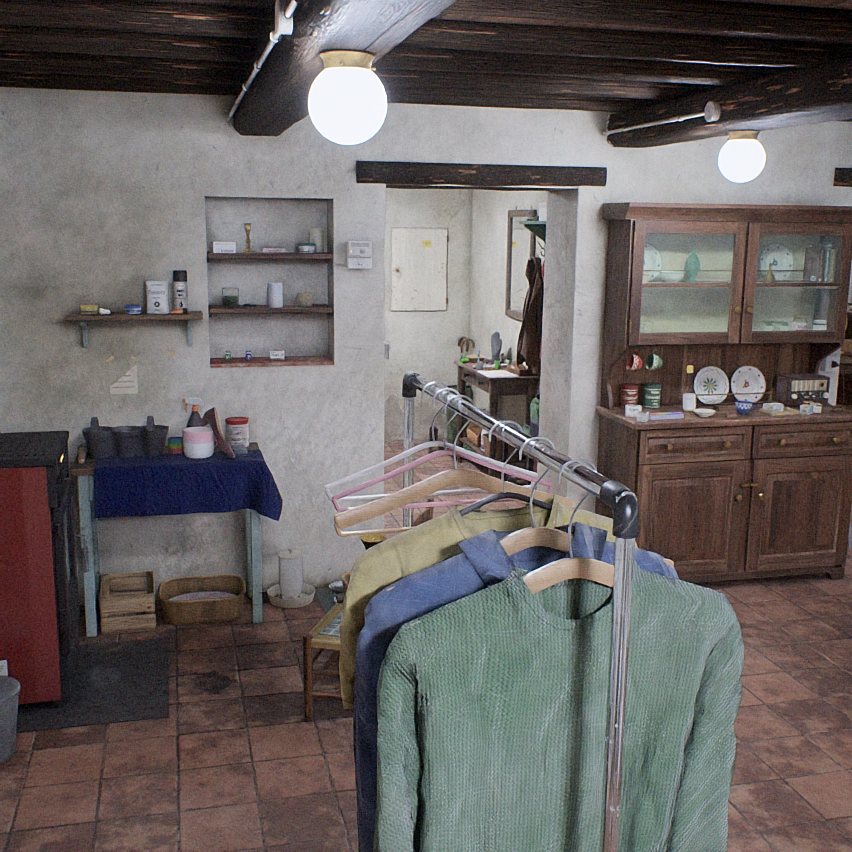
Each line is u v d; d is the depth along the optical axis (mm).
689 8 2765
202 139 4634
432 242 8472
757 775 3467
